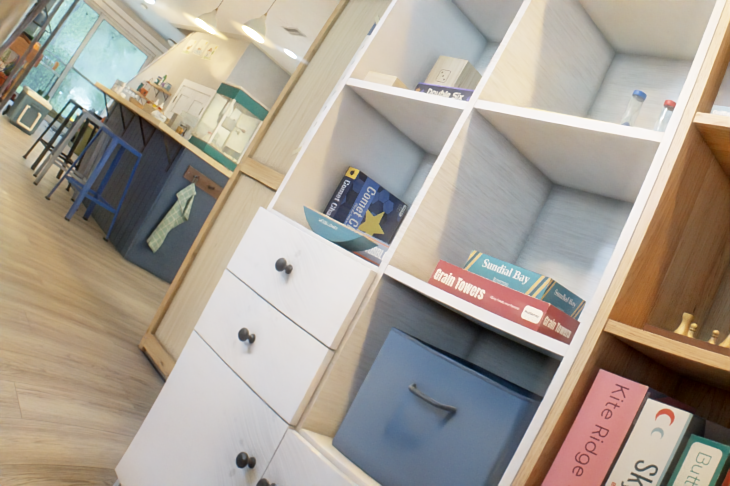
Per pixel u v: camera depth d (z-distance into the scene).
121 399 1.622
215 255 2.282
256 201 2.349
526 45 1.425
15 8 0.603
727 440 0.884
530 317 1.038
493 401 0.941
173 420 1.149
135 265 3.675
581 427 0.820
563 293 1.130
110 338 2.058
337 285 1.172
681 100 1.080
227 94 4.425
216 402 1.125
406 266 1.208
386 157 1.698
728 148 1.054
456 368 1.009
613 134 1.113
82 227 3.611
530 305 1.052
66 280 2.360
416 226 1.223
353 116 1.614
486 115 1.325
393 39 1.695
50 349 1.647
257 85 7.280
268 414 1.049
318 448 0.979
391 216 1.651
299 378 1.072
